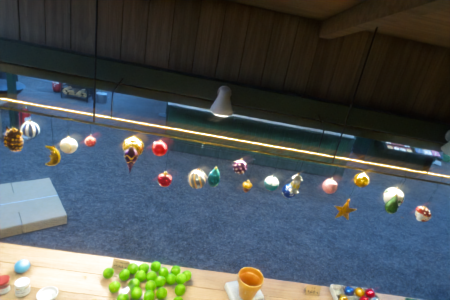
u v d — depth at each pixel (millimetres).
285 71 1263
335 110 1256
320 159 5817
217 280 1793
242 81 1273
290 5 1056
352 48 1236
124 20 1181
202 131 5568
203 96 1224
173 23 1190
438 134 1304
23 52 1150
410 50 1243
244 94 1225
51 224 3216
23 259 1593
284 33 1210
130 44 1212
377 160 7201
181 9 1171
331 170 5889
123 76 1190
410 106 1327
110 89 1309
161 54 1228
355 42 1228
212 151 5695
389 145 6659
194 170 1213
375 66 1263
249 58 1241
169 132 5562
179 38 1208
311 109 1253
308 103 1244
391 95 1308
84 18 1175
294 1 993
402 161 7242
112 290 1550
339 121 1274
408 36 1180
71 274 1639
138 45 1214
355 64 1259
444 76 1284
